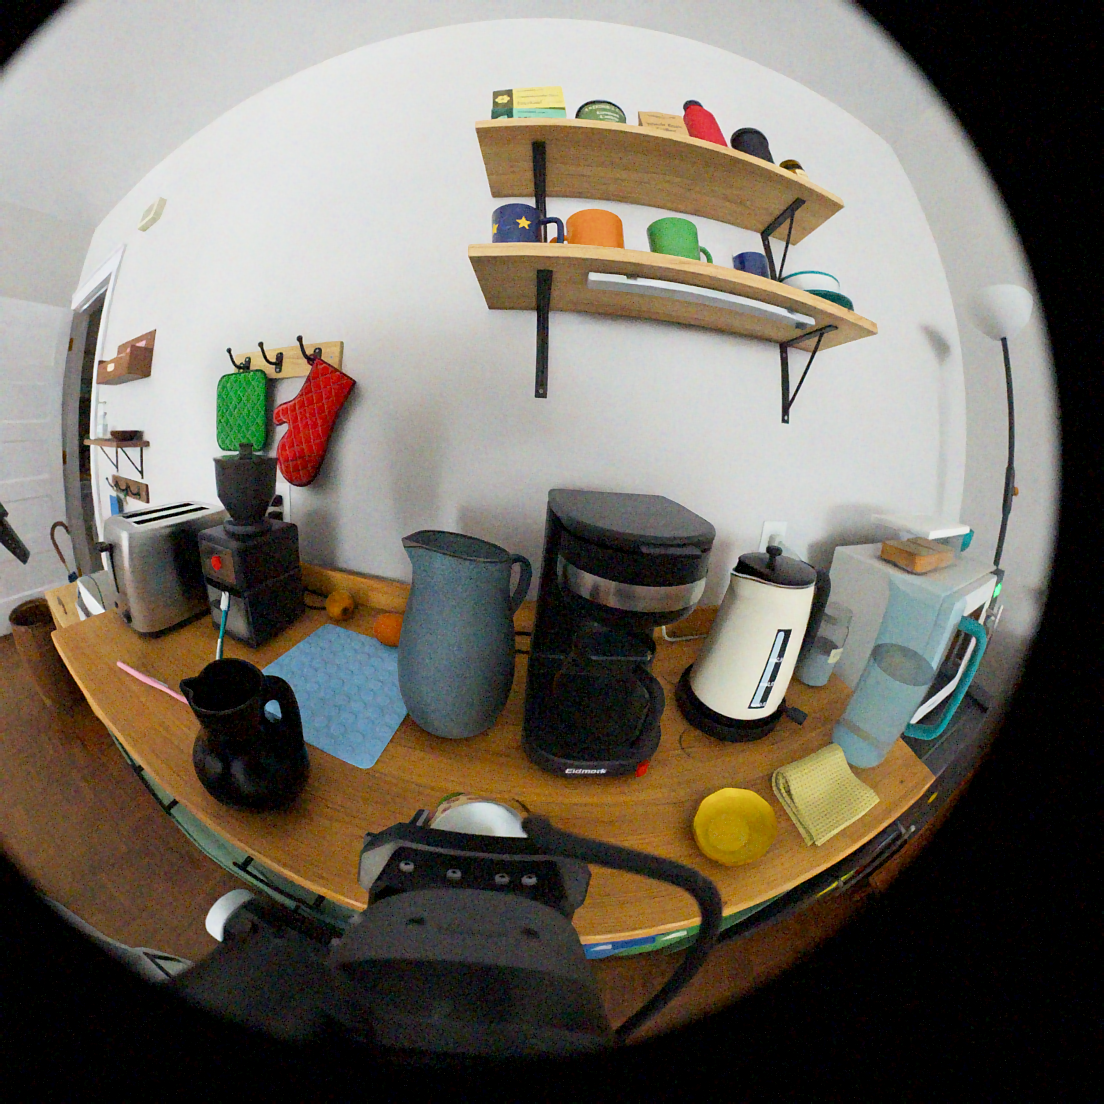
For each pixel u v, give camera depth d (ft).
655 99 1.436
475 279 1.906
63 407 3.800
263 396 2.150
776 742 0.663
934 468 0.991
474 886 0.216
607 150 1.220
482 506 1.995
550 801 0.727
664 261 1.090
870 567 0.877
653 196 1.500
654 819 0.561
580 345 1.809
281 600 1.625
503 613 1.045
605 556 0.805
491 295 1.681
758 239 1.437
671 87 1.365
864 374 1.279
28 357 2.664
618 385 1.779
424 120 1.872
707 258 1.259
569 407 1.850
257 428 2.181
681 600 0.729
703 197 1.338
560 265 1.267
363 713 1.123
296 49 1.710
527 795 0.763
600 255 1.149
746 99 1.157
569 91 1.596
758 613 0.872
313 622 1.788
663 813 0.574
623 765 0.764
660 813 0.578
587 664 0.924
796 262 1.369
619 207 1.663
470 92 1.766
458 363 1.967
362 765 0.852
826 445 1.441
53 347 3.248
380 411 2.092
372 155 1.986
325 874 0.402
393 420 2.077
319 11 1.213
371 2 1.237
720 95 1.240
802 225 1.110
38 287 2.577
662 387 1.721
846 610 0.865
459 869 0.258
